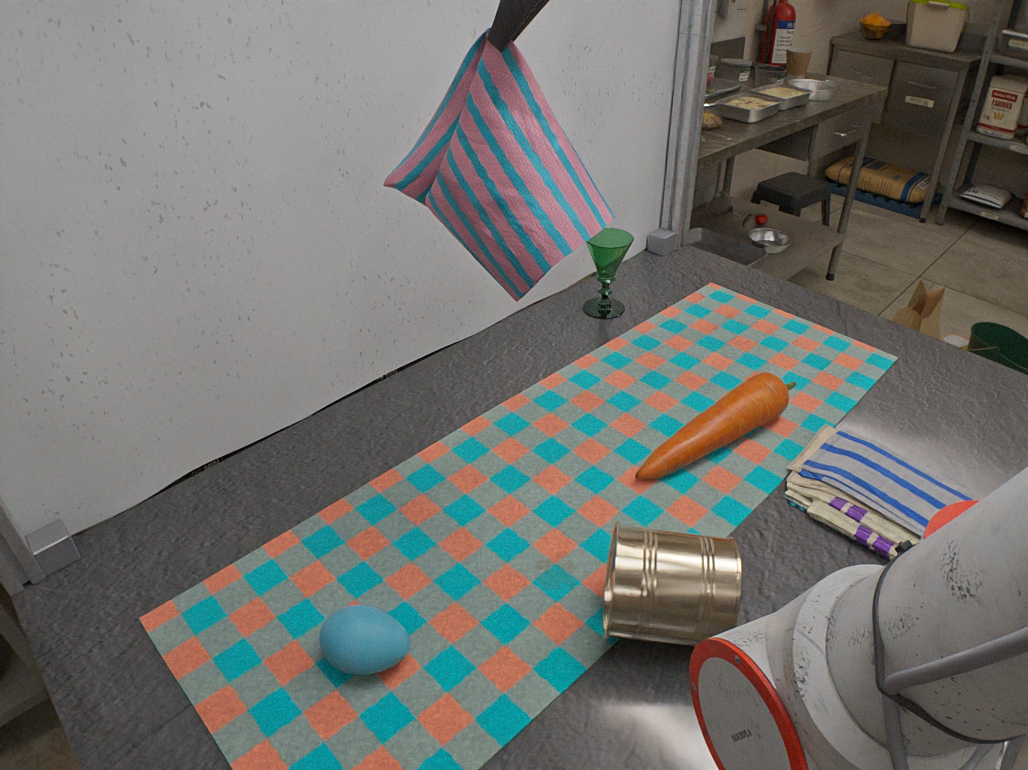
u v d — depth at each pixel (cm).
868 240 352.2
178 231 68.9
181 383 76.7
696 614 56.2
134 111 61.0
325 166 77.9
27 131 55.1
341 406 92.5
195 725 56.0
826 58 369.8
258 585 68.0
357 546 72.2
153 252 68.2
